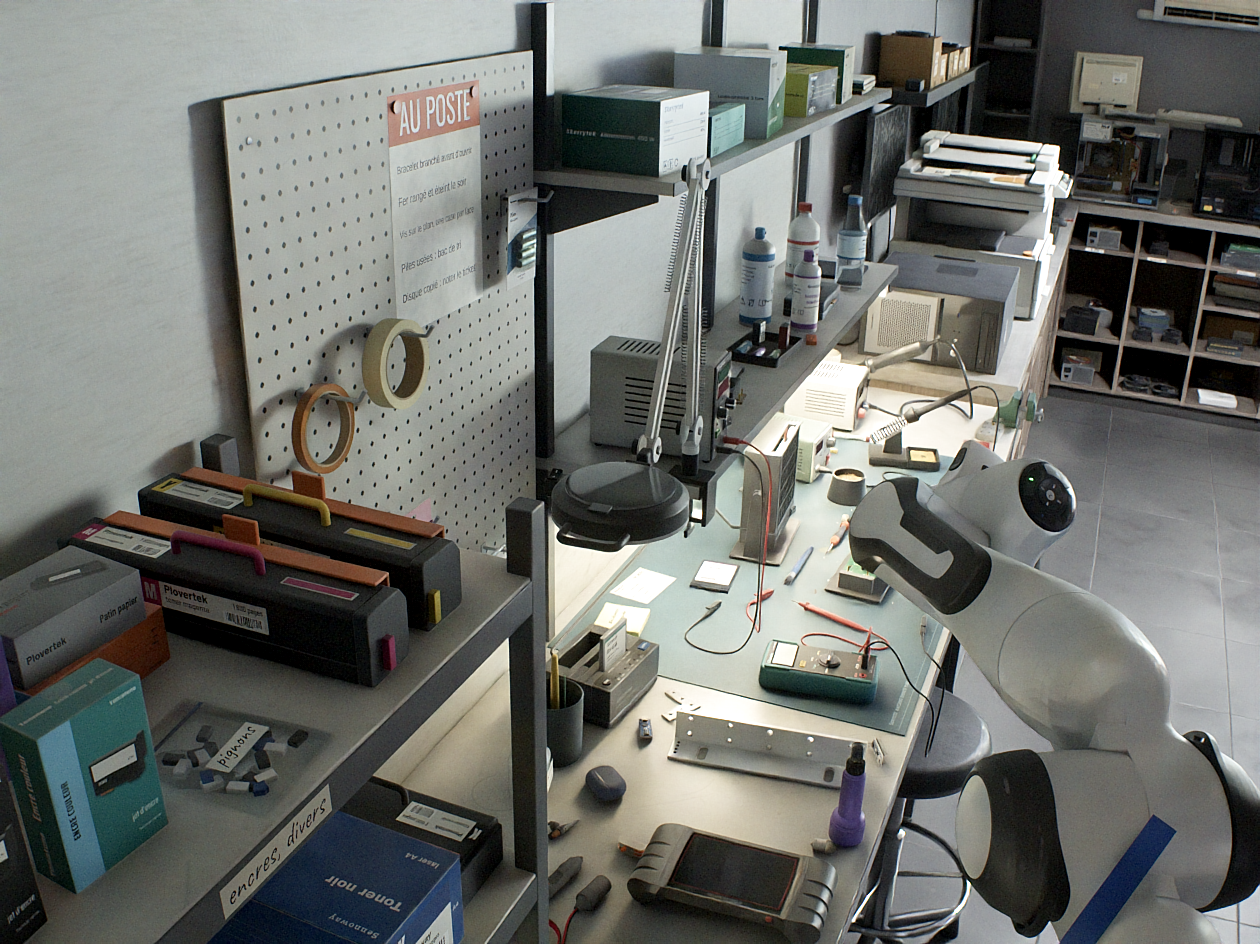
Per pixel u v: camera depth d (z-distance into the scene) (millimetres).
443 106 1368
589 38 1731
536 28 1547
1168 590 3971
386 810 1135
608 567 2165
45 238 904
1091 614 837
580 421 1931
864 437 2722
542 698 1068
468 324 1519
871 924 2401
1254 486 4786
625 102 1567
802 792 1596
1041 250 3767
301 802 738
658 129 1560
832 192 3311
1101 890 711
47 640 761
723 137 1793
